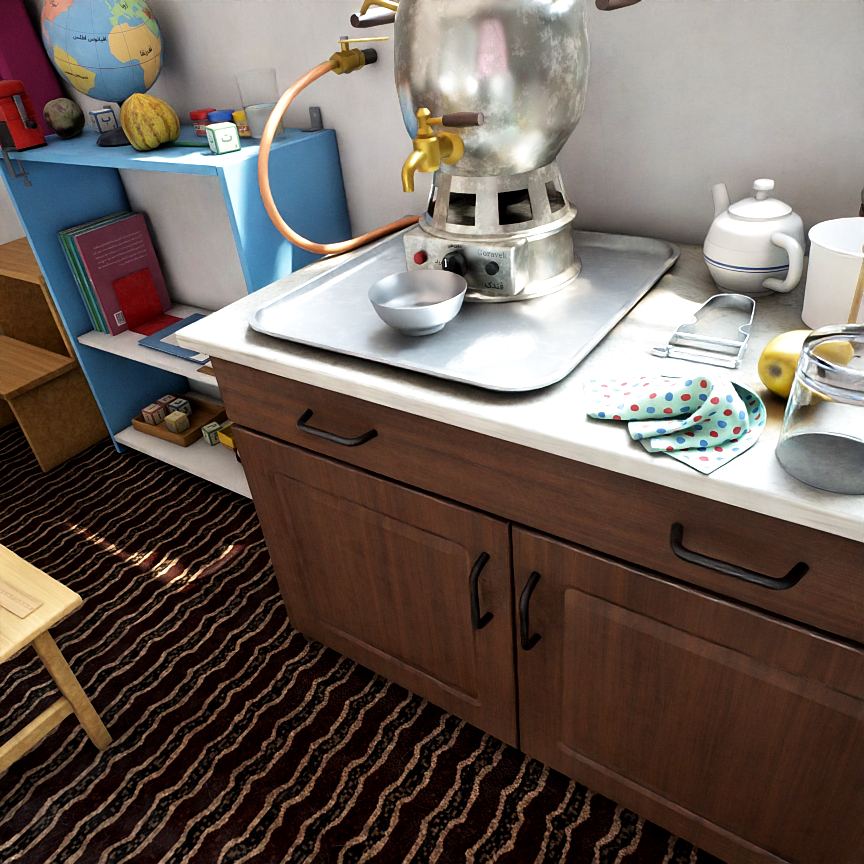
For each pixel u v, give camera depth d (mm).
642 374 657
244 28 1207
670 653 690
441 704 1015
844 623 558
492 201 787
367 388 700
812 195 848
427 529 815
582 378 664
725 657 653
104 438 1864
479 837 916
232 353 806
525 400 643
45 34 1166
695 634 658
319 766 1021
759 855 772
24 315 1941
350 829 941
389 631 993
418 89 730
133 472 1714
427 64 709
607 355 700
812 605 567
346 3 1072
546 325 764
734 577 555
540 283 831
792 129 825
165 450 1681
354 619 1035
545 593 752
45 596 946
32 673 1218
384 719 1076
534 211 796
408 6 709
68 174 1513
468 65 689
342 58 1025
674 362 675
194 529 1507
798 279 702
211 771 1031
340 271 949
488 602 820
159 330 1599
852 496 493
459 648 909
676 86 872
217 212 1480
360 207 1263
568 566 709
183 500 1598
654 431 555
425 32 697
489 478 710
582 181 1003
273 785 1003
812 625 577
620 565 668
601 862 877
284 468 928
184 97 1376
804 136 822
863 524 475
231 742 1068
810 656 594
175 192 1526
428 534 825
